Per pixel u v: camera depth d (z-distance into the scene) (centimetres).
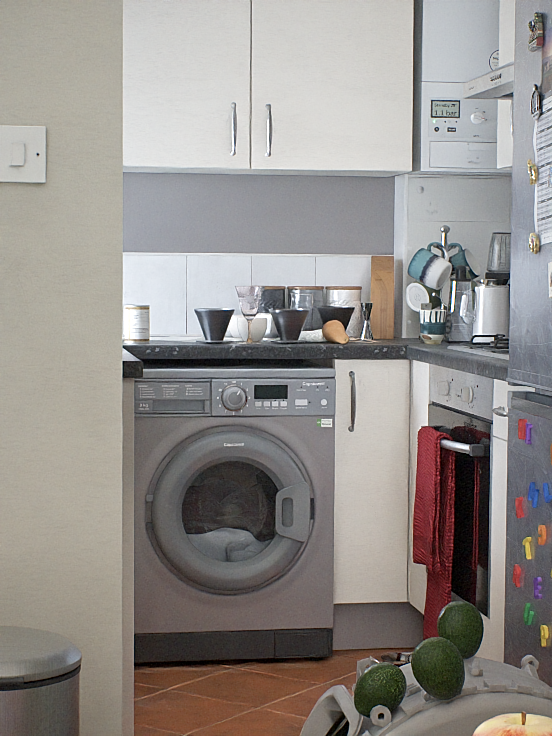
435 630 429.8
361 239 526.7
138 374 381.3
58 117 247.5
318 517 461.6
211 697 426.8
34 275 248.5
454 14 496.1
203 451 450.7
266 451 453.7
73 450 251.3
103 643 254.2
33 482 250.7
